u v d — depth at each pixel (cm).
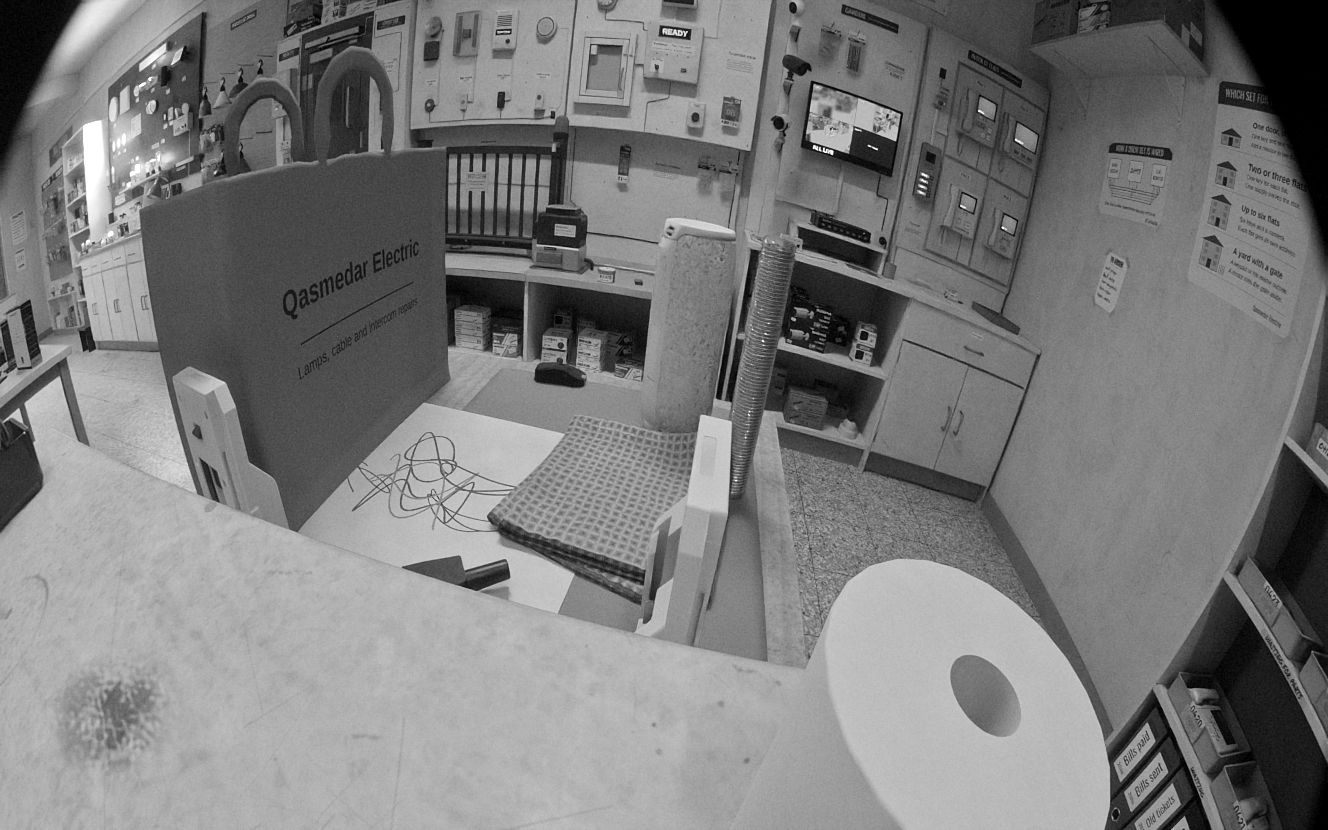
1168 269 93.7
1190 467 89.0
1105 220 125.7
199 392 18.2
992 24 143.4
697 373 42.5
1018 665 5.5
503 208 235.7
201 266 19.8
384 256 35.3
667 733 10.9
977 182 183.4
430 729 10.0
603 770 10.0
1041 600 164.3
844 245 219.5
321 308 29.2
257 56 186.2
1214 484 78.1
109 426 173.0
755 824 6.7
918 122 177.8
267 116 209.5
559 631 12.7
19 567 8.2
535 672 11.6
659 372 43.2
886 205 204.6
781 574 35.0
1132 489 117.5
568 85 192.7
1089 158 129.2
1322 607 32.5
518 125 212.4
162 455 162.1
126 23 140.6
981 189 184.5
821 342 207.2
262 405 25.1
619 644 12.7
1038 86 147.4
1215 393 77.0
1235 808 40.5
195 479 28.6
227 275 19.7
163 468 155.3
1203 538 81.8
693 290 38.7
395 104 197.0
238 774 7.7
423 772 9.2
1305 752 29.9
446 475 38.3
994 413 197.9
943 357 191.7
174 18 153.8
